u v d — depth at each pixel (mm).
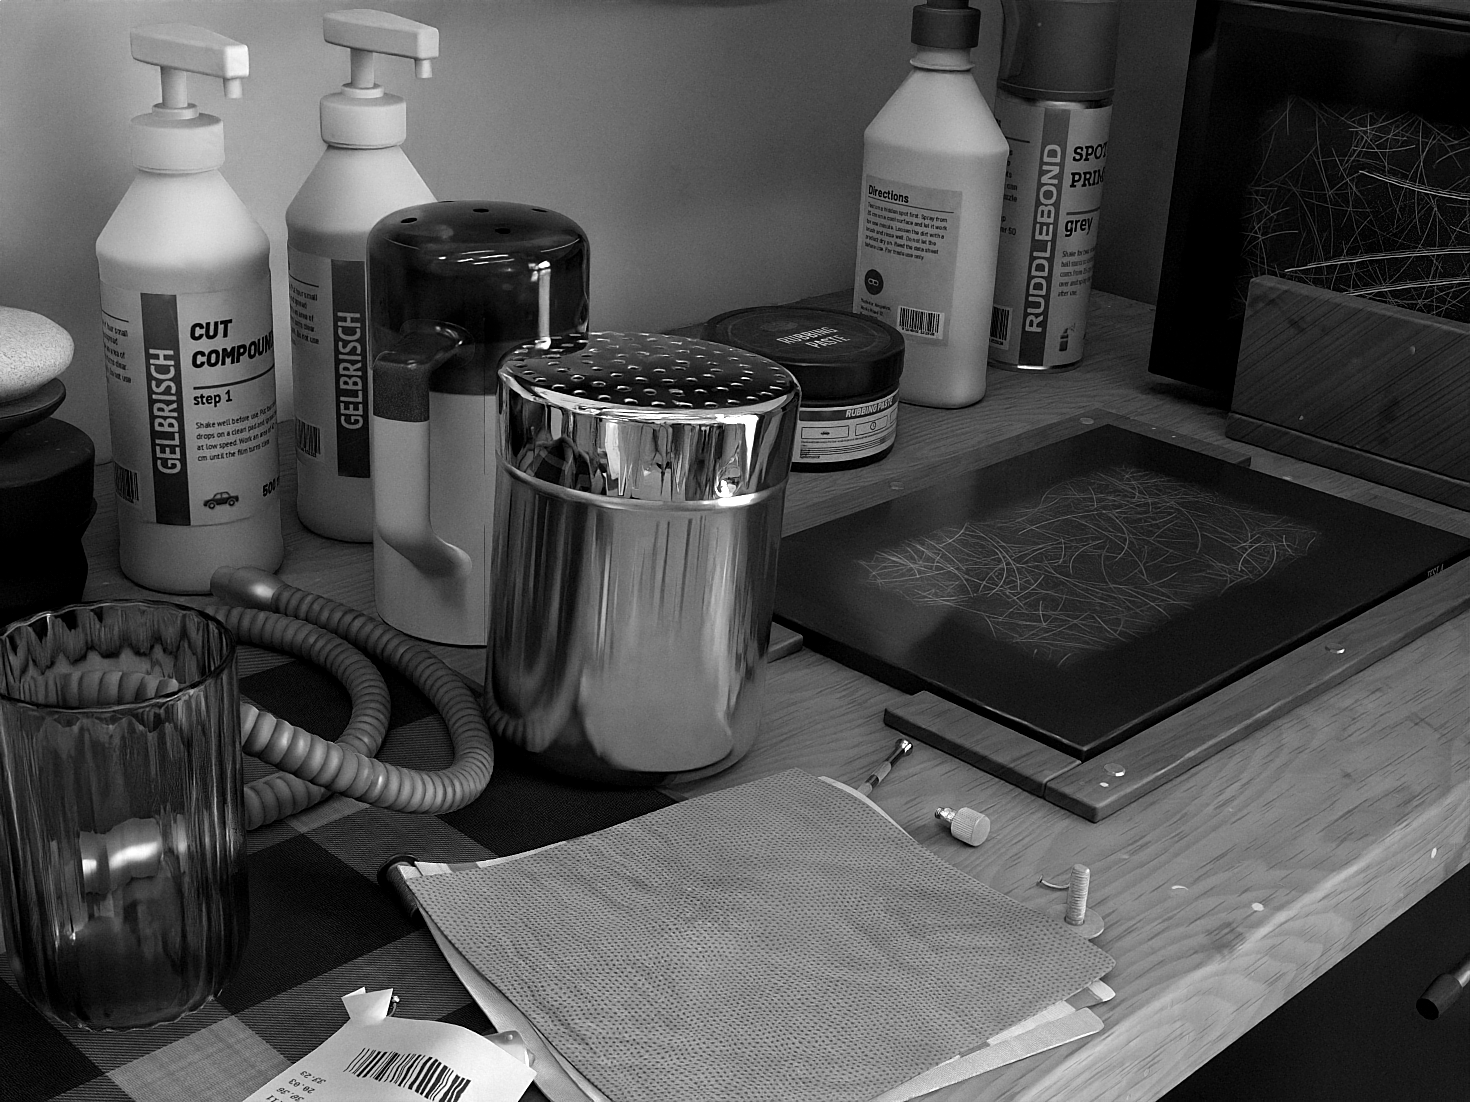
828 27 1184
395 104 803
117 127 878
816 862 622
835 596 801
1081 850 647
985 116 1012
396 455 700
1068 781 675
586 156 1079
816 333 982
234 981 555
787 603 792
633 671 640
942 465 957
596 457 616
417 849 623
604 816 647
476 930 574
